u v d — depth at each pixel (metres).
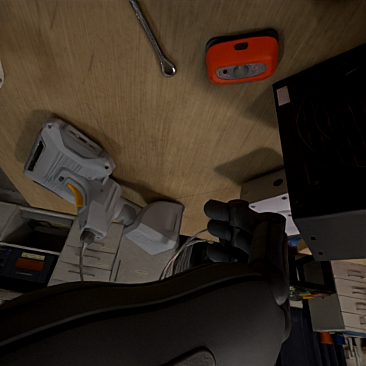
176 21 0.201
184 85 0.249
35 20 0.215
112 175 0.408
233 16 0.193
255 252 0.085
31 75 0.264
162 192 0.433
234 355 0.057
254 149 0.313
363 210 0.134
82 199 0.361
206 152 0.330
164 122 0.295
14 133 0.350
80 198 0.361
